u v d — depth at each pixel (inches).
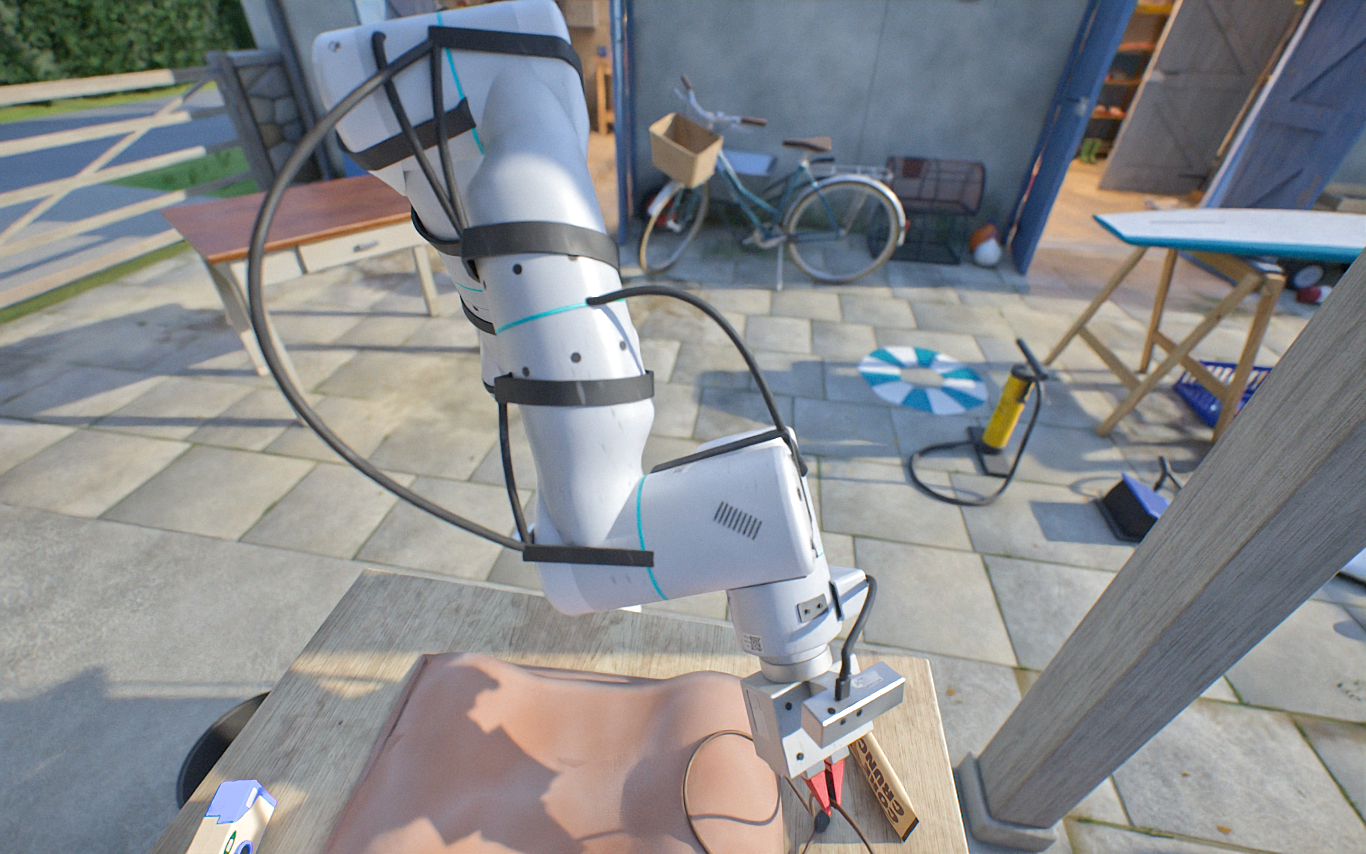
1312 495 24.21
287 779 24.73
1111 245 173.31
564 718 26.69
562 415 15.58
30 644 60.25
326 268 83.82
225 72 158.21
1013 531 76.77
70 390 98.14
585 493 15.96
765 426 94.57
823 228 177.41
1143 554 32.67
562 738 25.89
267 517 75.58
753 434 19.26
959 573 70.82
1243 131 151.43
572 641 30.38
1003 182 161.63
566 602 16.71
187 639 61.14
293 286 134.93
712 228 177.26
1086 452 91.02
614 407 15.83
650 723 26.17
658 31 154.20
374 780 23.73
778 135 164.21
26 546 70.72
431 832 21.54
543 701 27.23
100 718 54.34
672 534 15.67
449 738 24.08
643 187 179.29
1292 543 25.81
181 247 153.48
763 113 161.55
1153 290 145.59
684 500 15.94
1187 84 202.97
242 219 83.59
